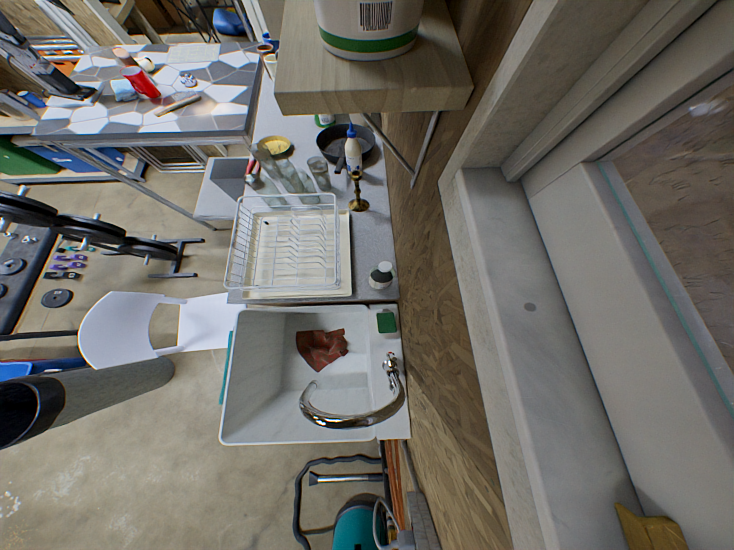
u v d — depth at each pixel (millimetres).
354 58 163
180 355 1364
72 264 1507
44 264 1116
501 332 144
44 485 1153
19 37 669
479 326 170
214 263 1572
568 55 109
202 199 1482
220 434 503
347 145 571
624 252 112
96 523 1100
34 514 1114
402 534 342
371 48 156
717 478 85
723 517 84
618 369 117
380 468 1163
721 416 86
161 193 1787
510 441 139
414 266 382
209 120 782
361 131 713
